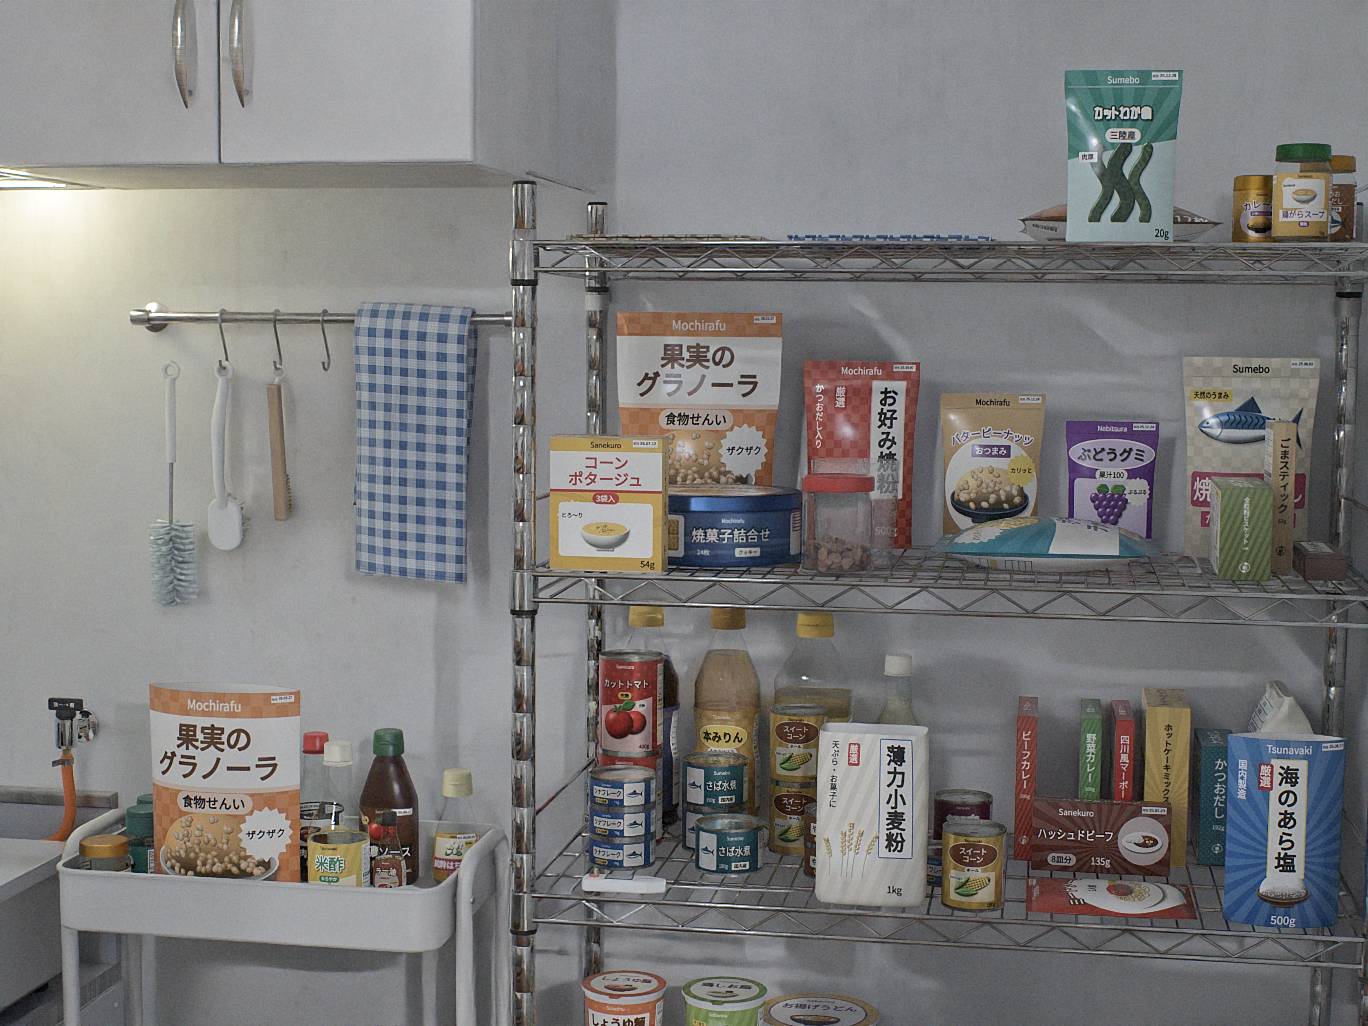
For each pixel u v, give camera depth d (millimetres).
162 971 2687
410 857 2509
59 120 2213
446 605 2574
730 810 2338
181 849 2317
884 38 2418
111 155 2206
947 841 2127
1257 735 2092
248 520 2589
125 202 2598
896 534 2397
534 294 2123
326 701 2613
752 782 2436
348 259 2555
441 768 2595
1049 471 2431
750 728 2431
